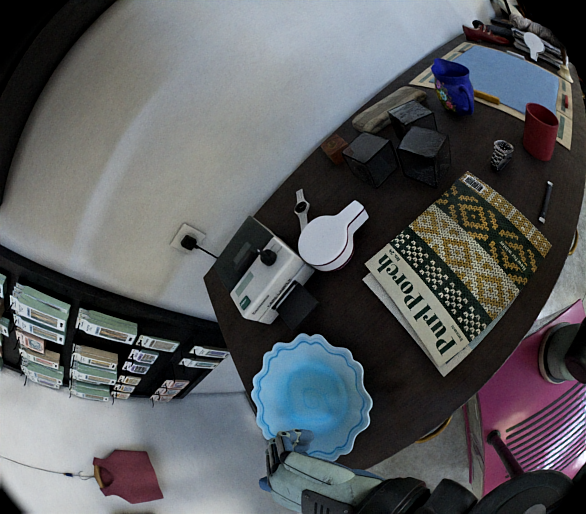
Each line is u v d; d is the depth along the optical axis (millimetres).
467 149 304
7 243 250
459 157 313
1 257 226
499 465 256
